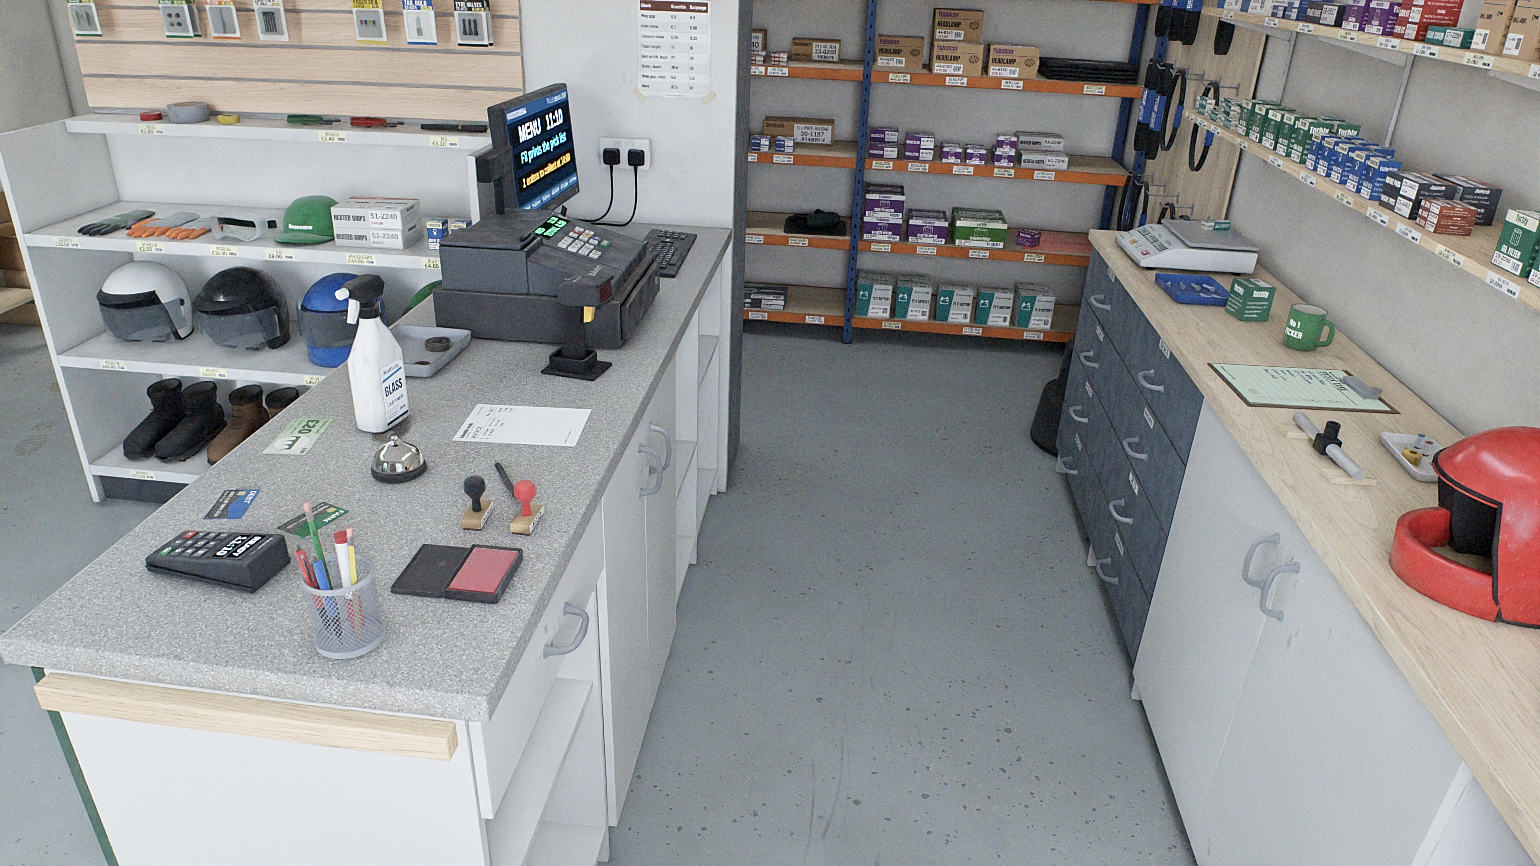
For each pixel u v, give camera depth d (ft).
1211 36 11.261
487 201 8.718
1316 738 4.983
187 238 9.108
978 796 7.227
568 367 6.311
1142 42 14.420
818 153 14.460
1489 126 6.142
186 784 4.029
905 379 14.274
